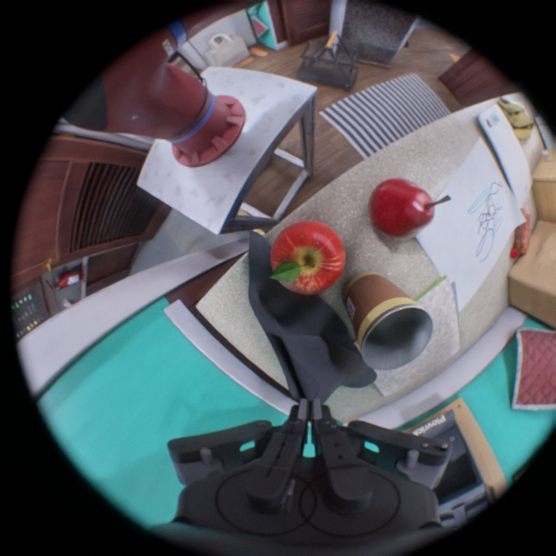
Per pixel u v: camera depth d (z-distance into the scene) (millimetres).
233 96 222
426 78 470
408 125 733
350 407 339
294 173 947
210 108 173
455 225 189
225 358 273
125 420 78
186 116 147
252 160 287
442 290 220
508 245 182
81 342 72
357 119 771
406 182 129
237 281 241
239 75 194
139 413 99
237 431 62
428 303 228
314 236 145
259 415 245
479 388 192
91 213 371
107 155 252
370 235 209
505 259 193
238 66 563
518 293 178
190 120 161
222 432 59
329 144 864
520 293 171
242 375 278
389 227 154
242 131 262
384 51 334
